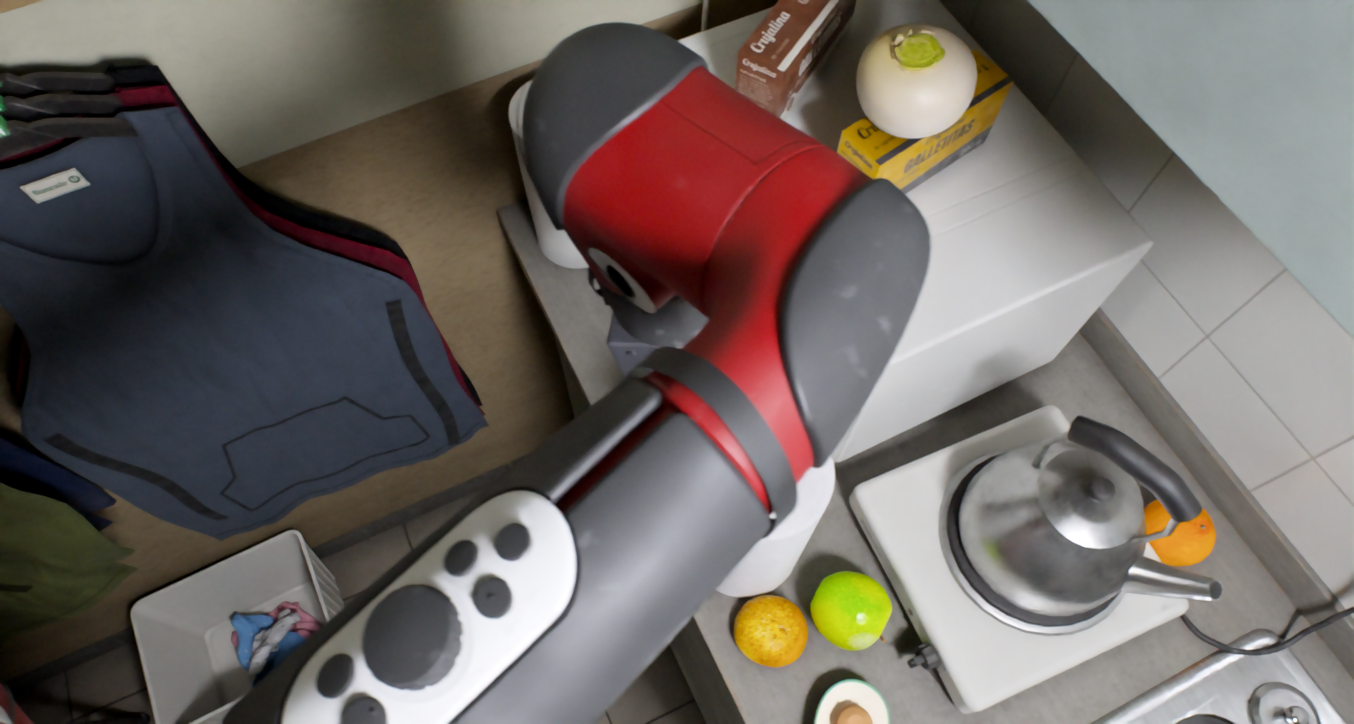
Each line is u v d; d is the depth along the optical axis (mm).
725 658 892
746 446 279
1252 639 881
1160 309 921
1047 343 936
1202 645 884
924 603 851
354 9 823
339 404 1179
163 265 834
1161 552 889
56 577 1124
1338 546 827
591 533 268
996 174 838
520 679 261
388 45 874
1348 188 374
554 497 277
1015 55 972
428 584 272
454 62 928
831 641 857
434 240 1159
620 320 490
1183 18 416
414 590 264
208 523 1300
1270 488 877
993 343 840
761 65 801
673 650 1683
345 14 824
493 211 1163
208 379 1021
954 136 793
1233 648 873
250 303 938
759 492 291
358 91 905
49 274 784
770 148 323
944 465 914
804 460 303
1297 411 810
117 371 936
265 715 266
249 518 1340
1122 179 898
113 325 874
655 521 271
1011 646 830
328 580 1758
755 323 291
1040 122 866
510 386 1595
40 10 700
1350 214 378
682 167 330
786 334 285
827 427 296
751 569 805
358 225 1071
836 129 868
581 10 944
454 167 1061
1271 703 848
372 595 283
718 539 282
